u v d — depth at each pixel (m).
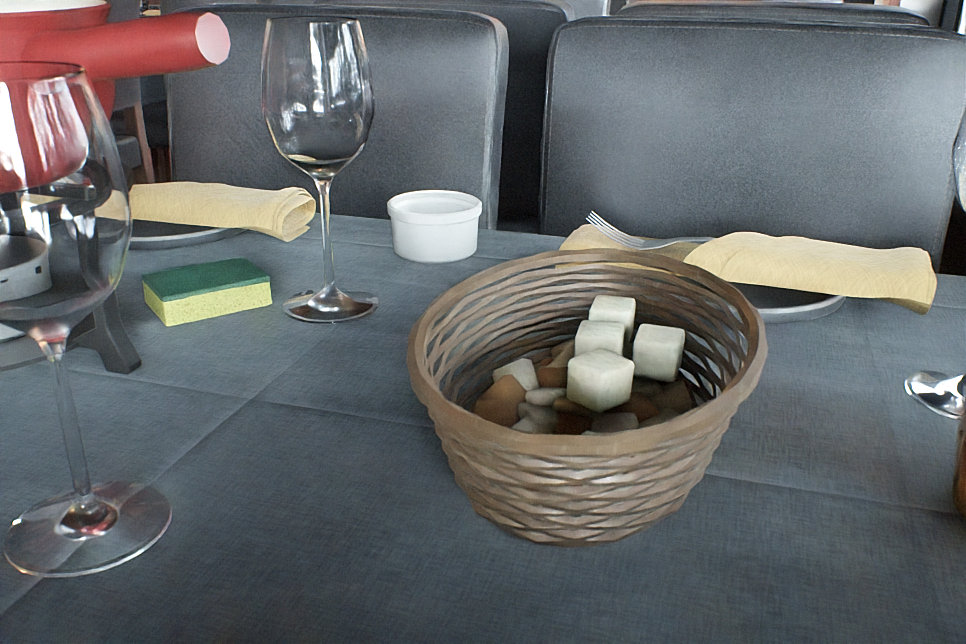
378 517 0.415
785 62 0.940
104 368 0.560
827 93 0.932
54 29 0.462
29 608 0.356
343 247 0.792
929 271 0.620
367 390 0.535
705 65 0.962
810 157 0.951
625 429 0.434
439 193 0.803
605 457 0.347
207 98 1.146
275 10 1.107
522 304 0.535
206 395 0.527
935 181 0.926
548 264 0.544
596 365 0.438
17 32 0.453
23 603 0.359
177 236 0.756
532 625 0.350
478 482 0.386
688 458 0.385
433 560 0.387
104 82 0.521
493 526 0.410
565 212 1.047
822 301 0.628
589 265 0.555
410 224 0.741
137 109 2.653
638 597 0.366
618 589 0.370
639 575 0.379
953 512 0.424
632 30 0.981
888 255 0.650
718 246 0.664
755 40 0.947
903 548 0.398
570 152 1.026
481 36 1.046
